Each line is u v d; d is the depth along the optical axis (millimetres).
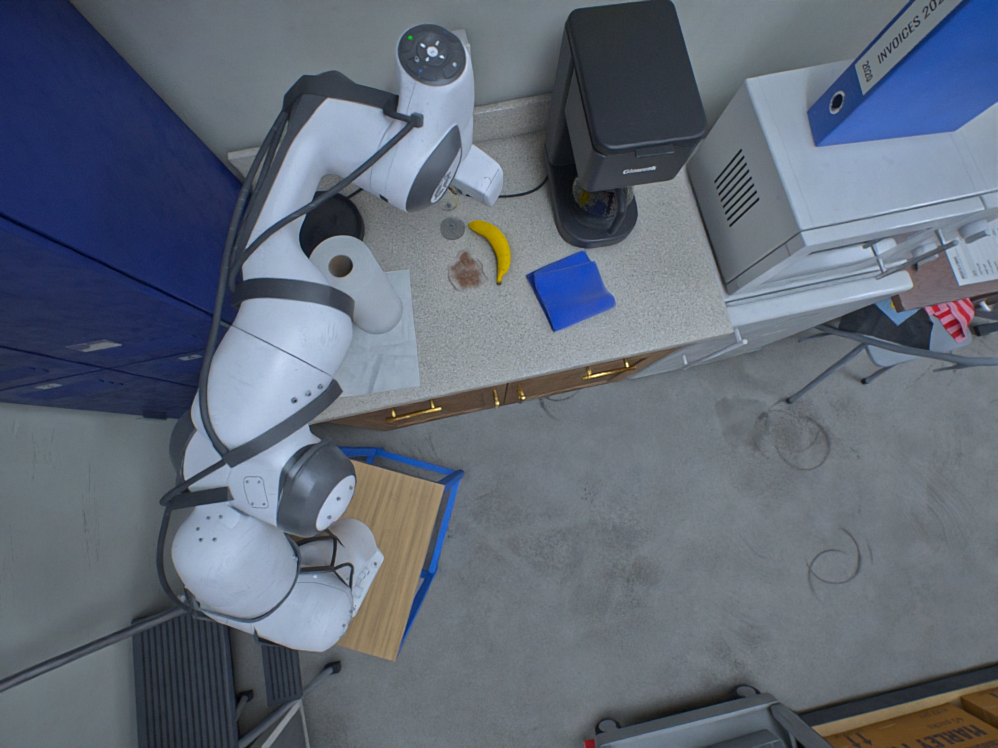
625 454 1777
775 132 794
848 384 1833
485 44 796
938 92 685
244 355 392
